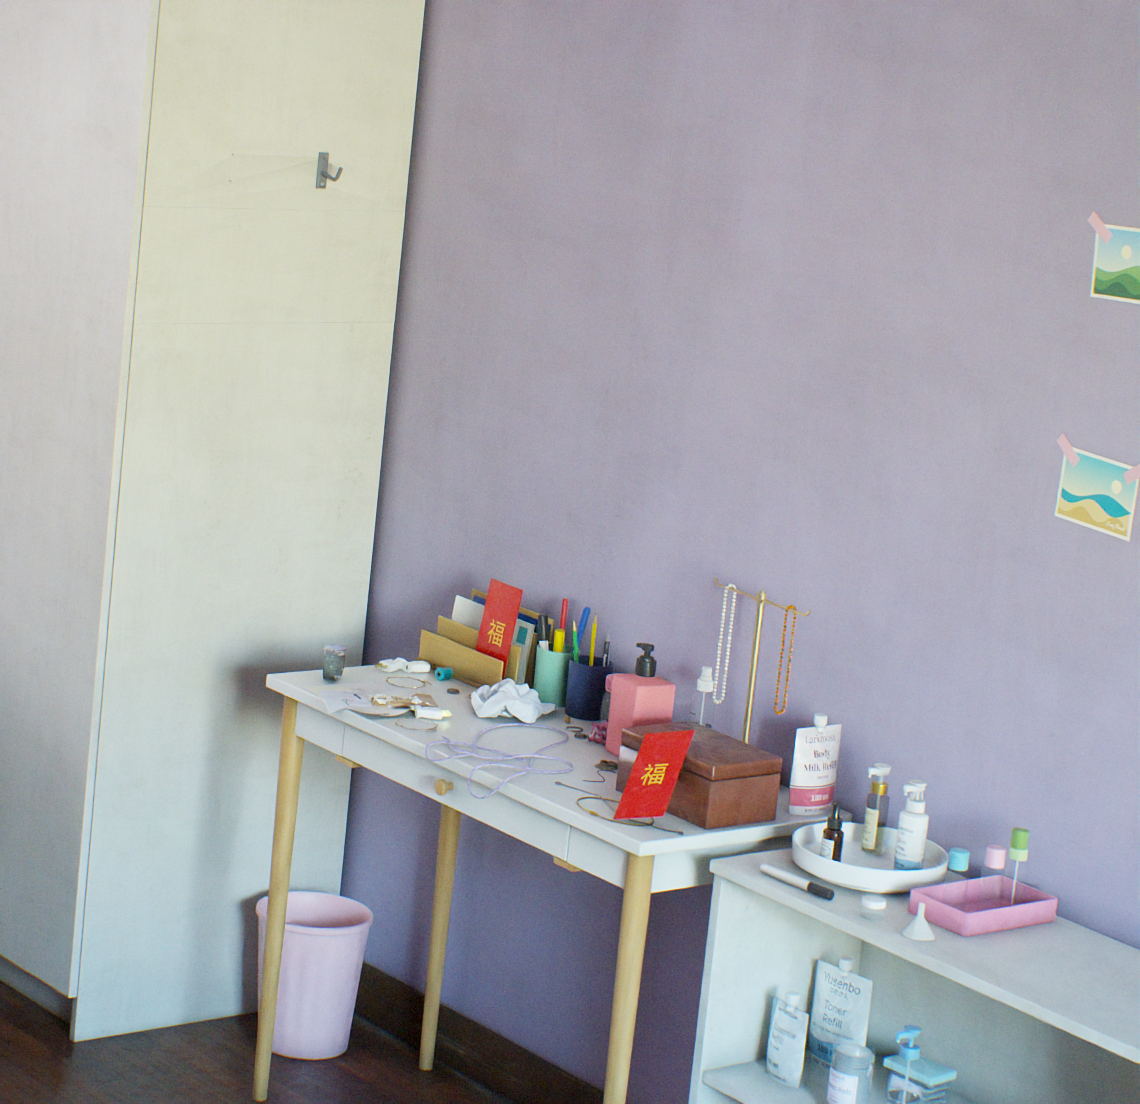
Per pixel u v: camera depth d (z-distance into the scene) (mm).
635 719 5560
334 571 6353
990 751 5208
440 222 6239
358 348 6290
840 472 5447
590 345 5918
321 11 6094
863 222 5393
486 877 6179
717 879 5162
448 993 6275
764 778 5298
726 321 5647
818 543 5489
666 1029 5805
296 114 6102
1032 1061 5107
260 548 6233
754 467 5602
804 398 5507
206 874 6296
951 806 5274
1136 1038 4560
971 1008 5201
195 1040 6252
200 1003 6344
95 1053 6133
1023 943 4918
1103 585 5025
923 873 5083
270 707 6317
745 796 5278
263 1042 5976
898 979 5321
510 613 5946
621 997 5212
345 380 6285
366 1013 6454
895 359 5346
